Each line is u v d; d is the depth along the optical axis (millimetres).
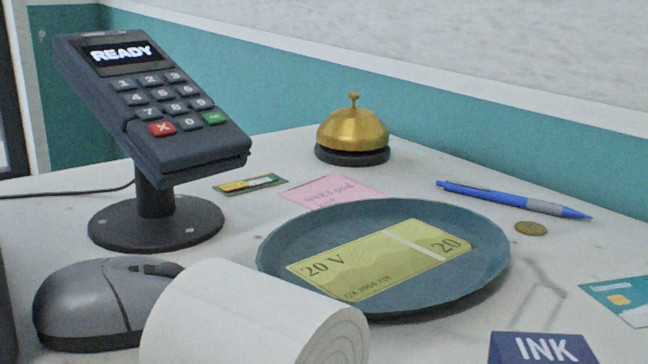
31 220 526
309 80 907
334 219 517
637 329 390
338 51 839
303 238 488
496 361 266
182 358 273
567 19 568
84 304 350
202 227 501
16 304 406
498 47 633
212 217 519
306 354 255
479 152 678
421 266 448
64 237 497
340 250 469
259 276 297
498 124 650
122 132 447
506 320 396
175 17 1230
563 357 260
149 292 361
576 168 588
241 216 540
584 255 482
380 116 797
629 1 521
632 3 519
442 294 413
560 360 258
